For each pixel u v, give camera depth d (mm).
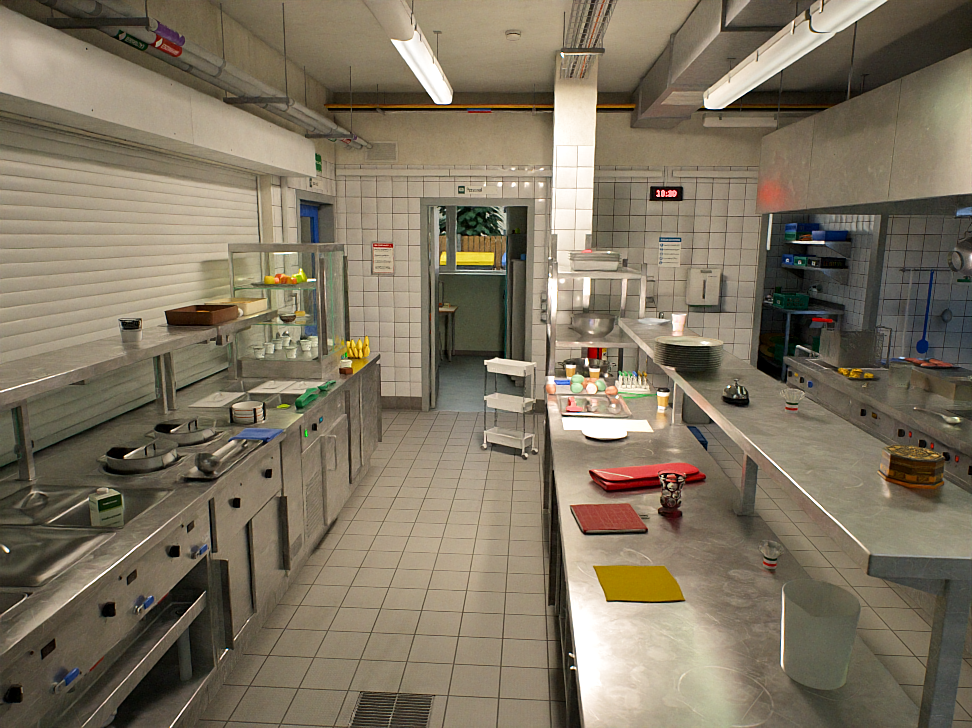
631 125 6216
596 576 1791
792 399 1976
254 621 3021
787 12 3027
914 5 3861
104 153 3134
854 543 1159
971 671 2845
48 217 2778
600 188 6422
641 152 6341
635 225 6466
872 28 4292
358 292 6741
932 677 1162
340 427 4043
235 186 4535
